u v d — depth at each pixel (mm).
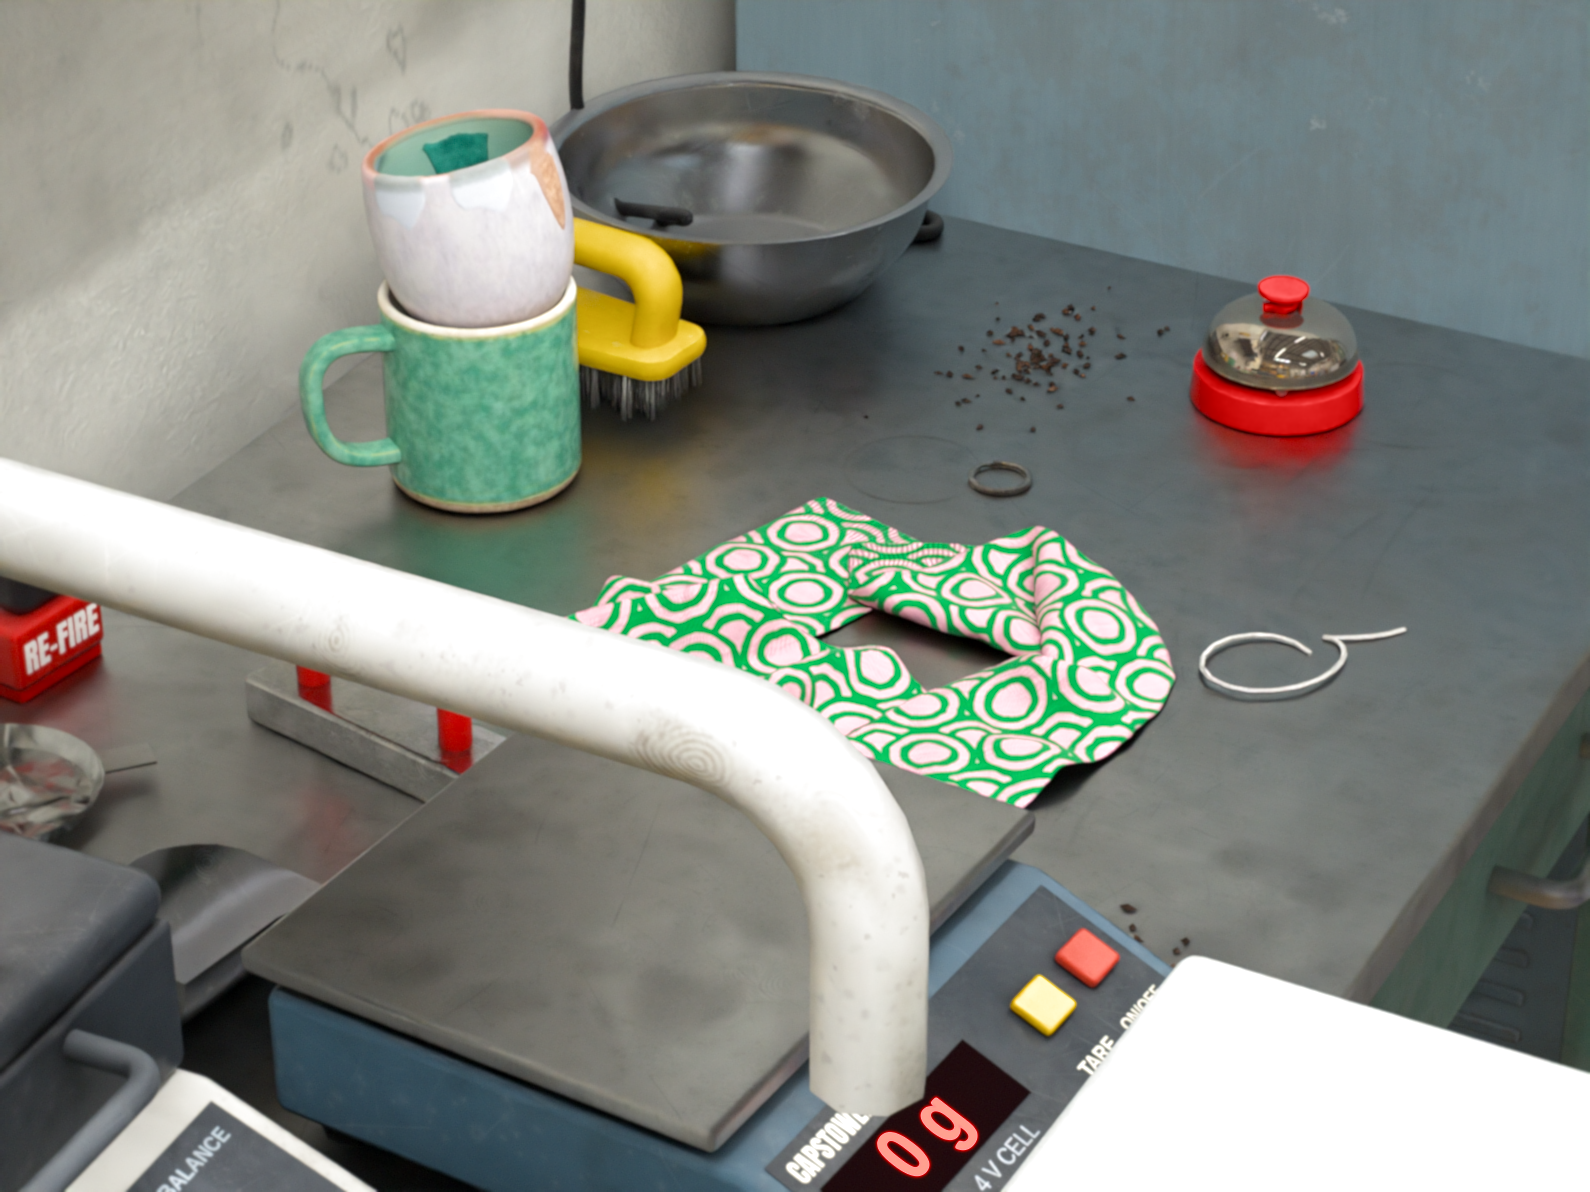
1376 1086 633
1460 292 1984
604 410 1862
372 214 1722
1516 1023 2176
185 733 1615
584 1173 1303
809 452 1825
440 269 1710
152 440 1820
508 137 1762
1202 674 1654
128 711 1630
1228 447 1829
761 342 1924
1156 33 2001
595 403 1859
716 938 1346
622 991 1319
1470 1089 632
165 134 1770
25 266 1701
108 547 654
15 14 1652
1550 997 2156
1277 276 1854
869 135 2023
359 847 1543
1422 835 1549
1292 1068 637
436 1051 1322
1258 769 1590
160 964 1251
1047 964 1381
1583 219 1932
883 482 1800
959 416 1856
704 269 1887
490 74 2010
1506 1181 612
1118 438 1837
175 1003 1265
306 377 1738
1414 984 1588
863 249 1902
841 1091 625
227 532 649
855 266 1906
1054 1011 1358
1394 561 1736
